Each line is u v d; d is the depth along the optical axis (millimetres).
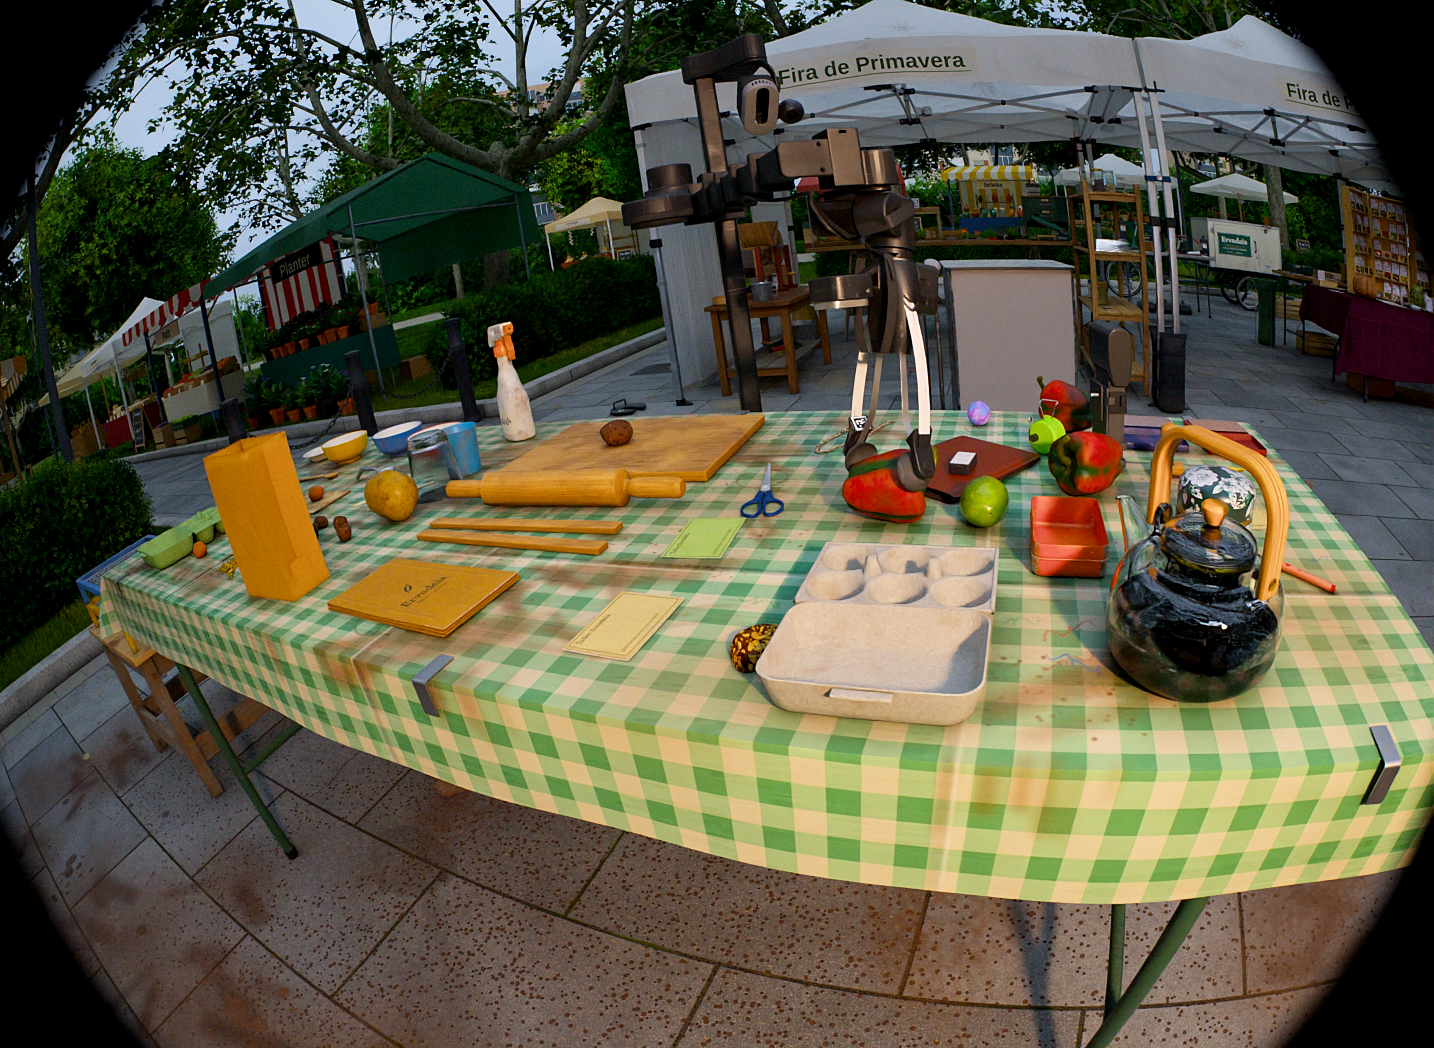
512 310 6310
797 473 911
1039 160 38422
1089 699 424
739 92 1044
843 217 645
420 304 37178
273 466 734
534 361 6775
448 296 36875
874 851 451
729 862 1200
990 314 2102
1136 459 801
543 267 37454
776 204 6260
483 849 1281
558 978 979
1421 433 2461
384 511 943
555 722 523
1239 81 2245
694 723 479
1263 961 669
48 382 3455
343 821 1365
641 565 725
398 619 666
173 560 984
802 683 447
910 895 1056
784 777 454
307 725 724
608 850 1261
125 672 1512
